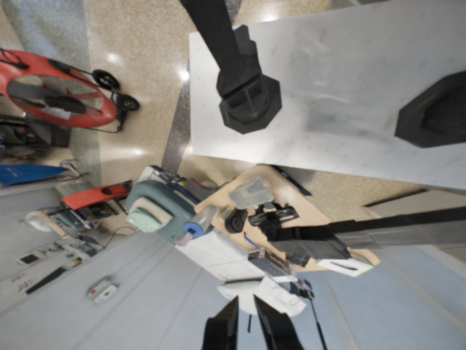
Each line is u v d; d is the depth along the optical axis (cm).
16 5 119.3
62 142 210.4
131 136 154.9
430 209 75.6
